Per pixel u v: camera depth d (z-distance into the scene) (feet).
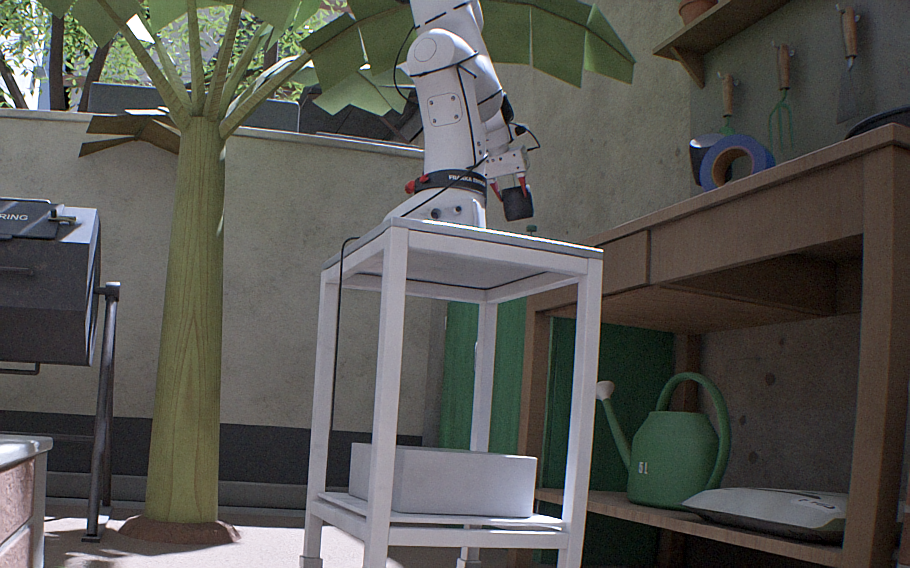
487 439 4.896
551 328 6.553
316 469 4.697
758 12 5.249
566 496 3.838
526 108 9.894
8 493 2.149
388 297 3.513
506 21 6.102
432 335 13.400
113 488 9.520
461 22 4.057
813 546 3.241
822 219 3.152
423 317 10.016
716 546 6.086
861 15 4.353
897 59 4.100
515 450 7.161
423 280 4.725
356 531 3.814
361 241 3.929
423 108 4.073
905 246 2.761
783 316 4.941
